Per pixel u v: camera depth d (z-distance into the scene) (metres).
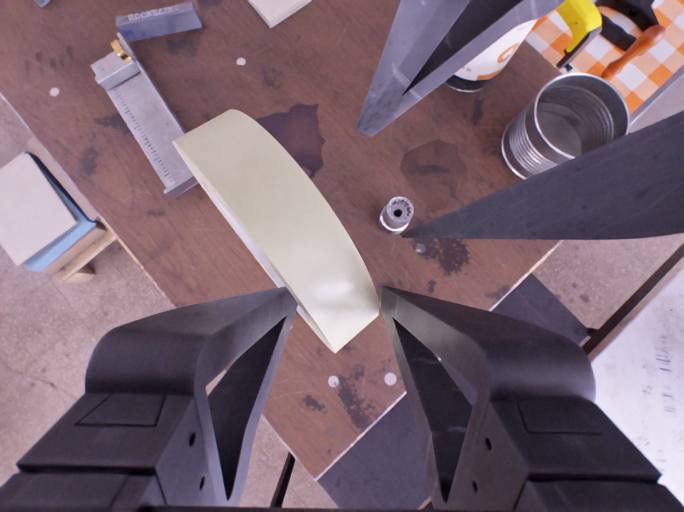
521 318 1.047
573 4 0.395
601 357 0.389
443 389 0.089
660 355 0.389
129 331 0.056
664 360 0.388
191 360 0.052
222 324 0.064
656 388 0.384
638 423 0.378
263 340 0.103
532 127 0.287
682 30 0.469
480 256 0.324
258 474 1.217
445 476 0.075
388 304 0.119
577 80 0.295
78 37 0.364
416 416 0.089
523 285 1.162
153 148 0.341
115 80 0.346
